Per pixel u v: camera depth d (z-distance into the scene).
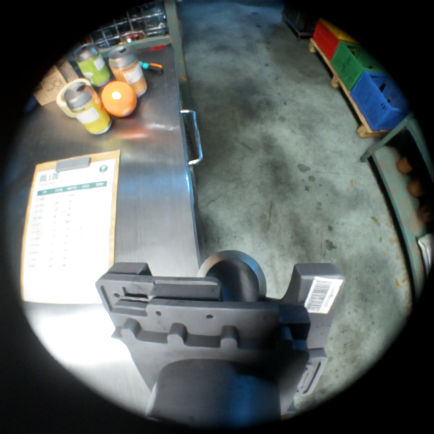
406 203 1.131
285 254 1.182
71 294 0.328
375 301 1.083
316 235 1.216
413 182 1.114
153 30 1.531
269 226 1.236
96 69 0.435
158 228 0.370
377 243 1.194
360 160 1.384
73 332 0.311
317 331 0.090
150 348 0.071
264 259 1.175
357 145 1.425
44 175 0.403
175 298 0.074
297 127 1.471
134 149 0.424
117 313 0.074
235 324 0.068
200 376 0.063
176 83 0.487
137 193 0.392
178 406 0.054
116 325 0.077
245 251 1.190
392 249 1.179
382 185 1.321
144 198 0.389
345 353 0.998
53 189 0.392
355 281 1.125
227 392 0.057
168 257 0.354
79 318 0.319
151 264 0.350
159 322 0.072
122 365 0.297
